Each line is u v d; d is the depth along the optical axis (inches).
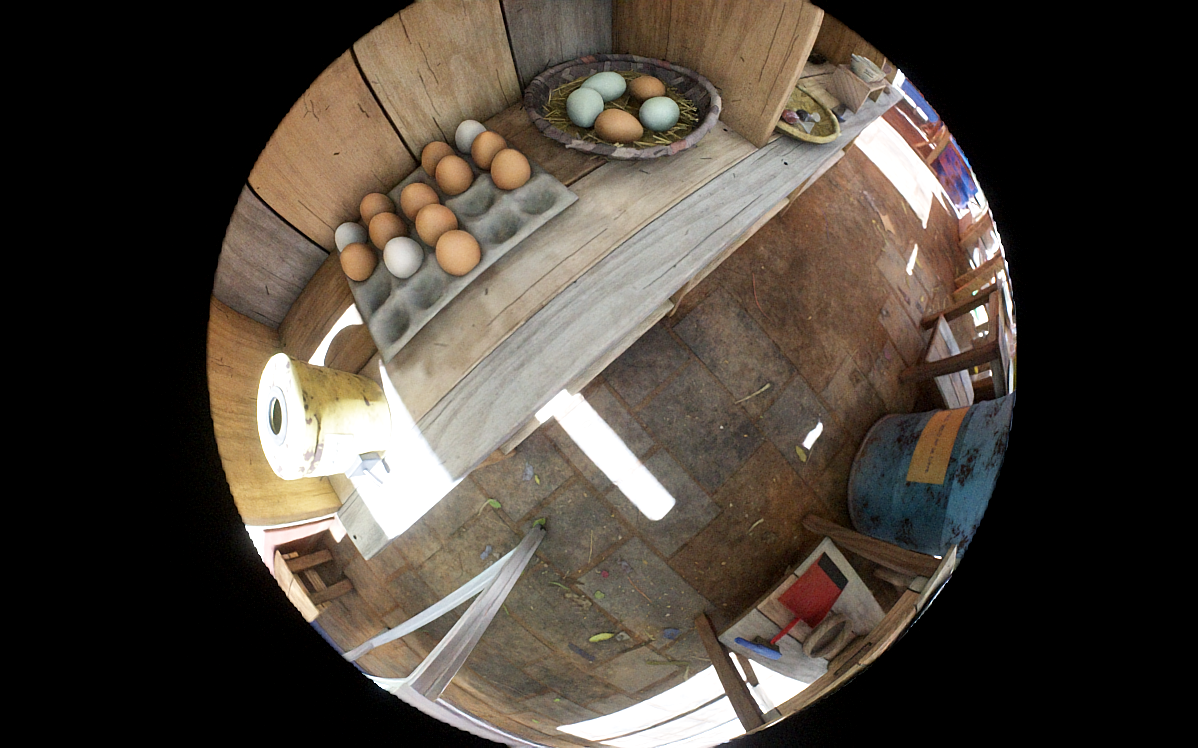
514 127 13.95
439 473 10.67
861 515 35.40
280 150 5.00
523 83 13.47
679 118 13.08
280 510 6.04
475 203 12.51
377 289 11.68
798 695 10.57
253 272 7.96
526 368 11.47
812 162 13.73
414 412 11.11
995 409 14.11
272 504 5.72
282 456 5.89
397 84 8.25
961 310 32.30
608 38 13.29
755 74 9.92
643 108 11.66
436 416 11.09
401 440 10.89
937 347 36.37
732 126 13.90
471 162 12.33
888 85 18.06
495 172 11.10
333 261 12.54
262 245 7.74
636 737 27.24
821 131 14.25
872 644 10.05
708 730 21.94
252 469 5.46
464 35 8.11
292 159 6.34
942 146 40.17
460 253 10.28
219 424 3.70
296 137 5.52
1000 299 17.37
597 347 11.62
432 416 11.09
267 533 17.53
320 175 8.76
